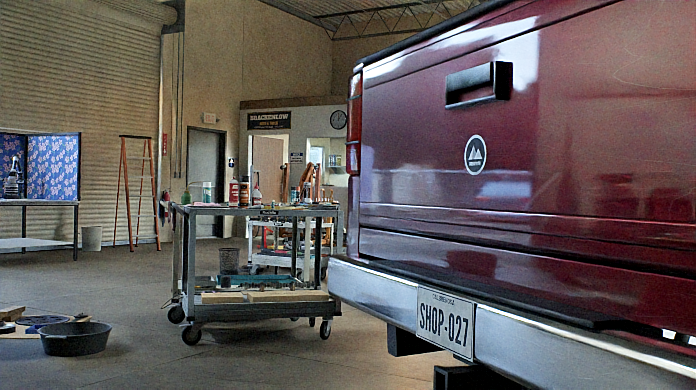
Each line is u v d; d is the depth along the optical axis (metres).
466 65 1.854
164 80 11.734
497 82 1.671
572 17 1.445
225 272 7.526
